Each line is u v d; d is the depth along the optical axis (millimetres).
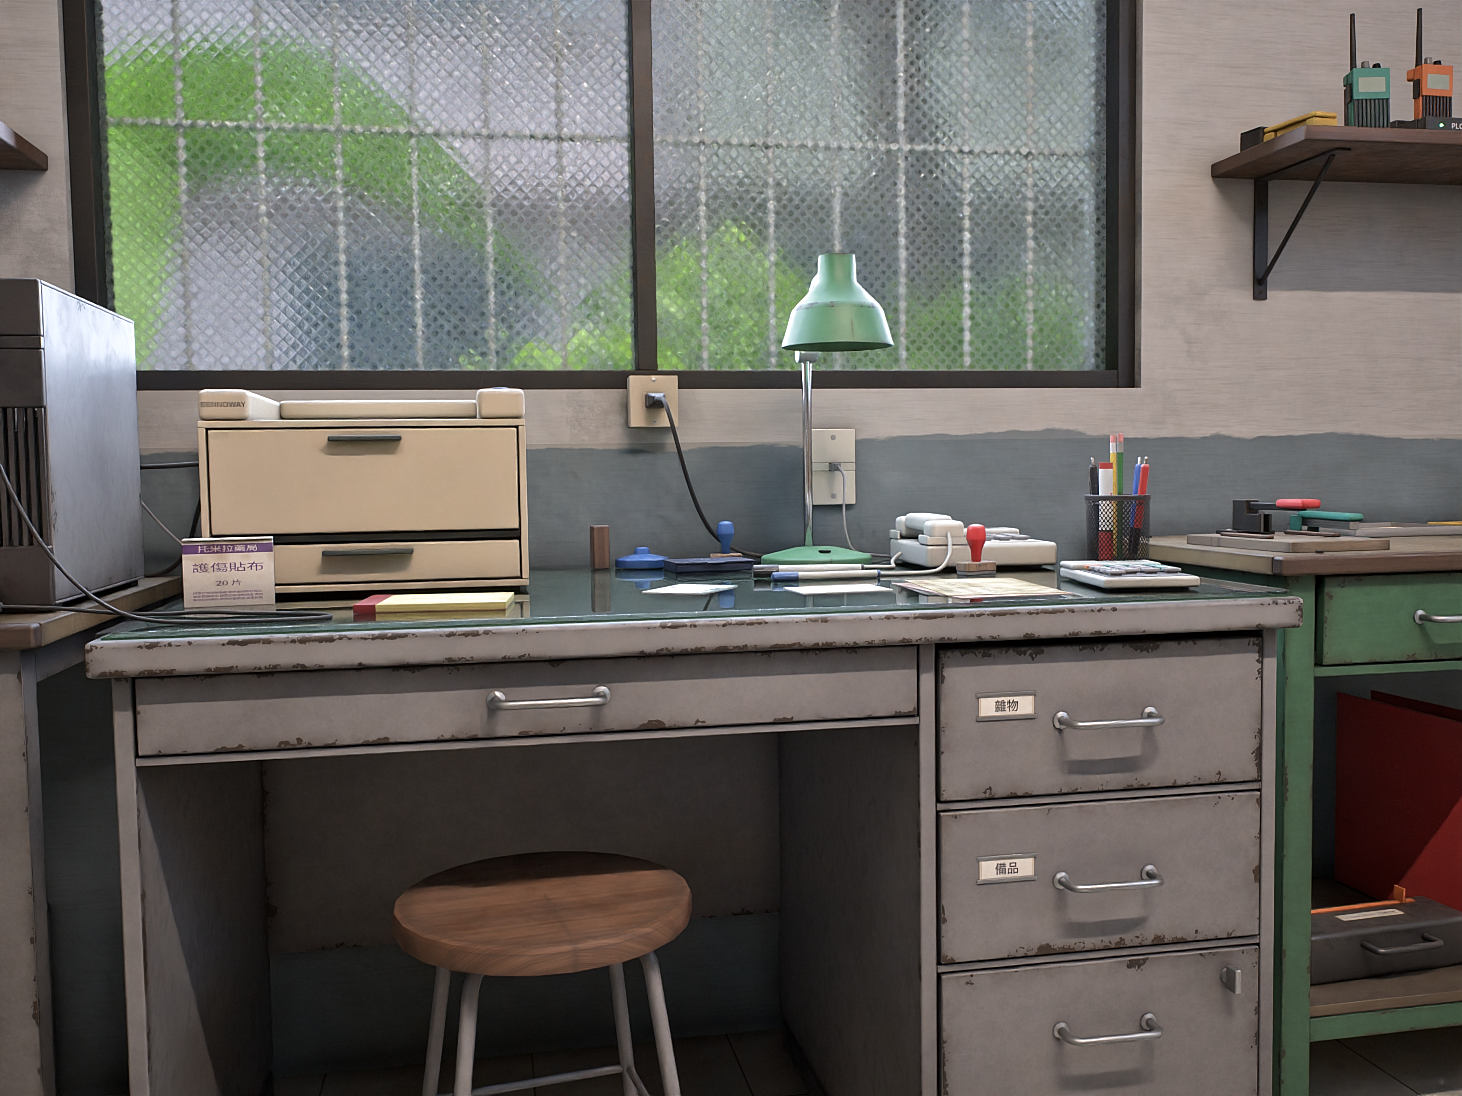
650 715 1235
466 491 1468
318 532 1440
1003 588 1398
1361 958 1701
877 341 1637
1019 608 1283
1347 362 2119
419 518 1459
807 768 1752
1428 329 2145
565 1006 1929
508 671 1207
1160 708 1338
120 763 1150
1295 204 2085
